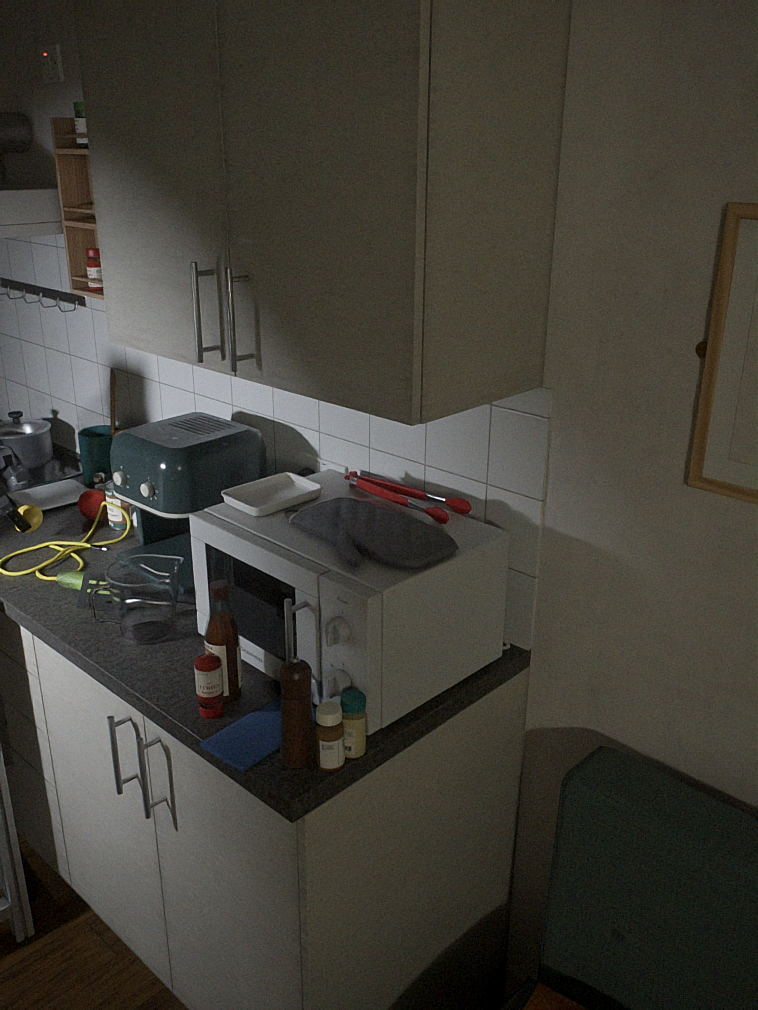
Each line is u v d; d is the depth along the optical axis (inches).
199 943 67.84
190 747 58.18
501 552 61.55
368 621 53.39
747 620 54.94
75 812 78.32
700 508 55.09
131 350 93.99
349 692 54.74
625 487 58.29
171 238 62.70
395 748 57.74
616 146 52.59
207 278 61.13
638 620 60.35
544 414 60.70
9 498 79.91
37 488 94.98
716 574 55.54
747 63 46.60
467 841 68.15
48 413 110.85
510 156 51.68
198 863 64.25
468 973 74.37
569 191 55.41
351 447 74.75
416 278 48.74
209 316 62.11
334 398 55.64
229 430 75.90
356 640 54.62
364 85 47.52
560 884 60.18
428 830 63.50
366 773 56.13
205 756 57.11
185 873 66.21
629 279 54.26
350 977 61.14
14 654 78.18
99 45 62.42
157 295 65.72
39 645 73.72
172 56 57.46
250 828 57.65
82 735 72.59
